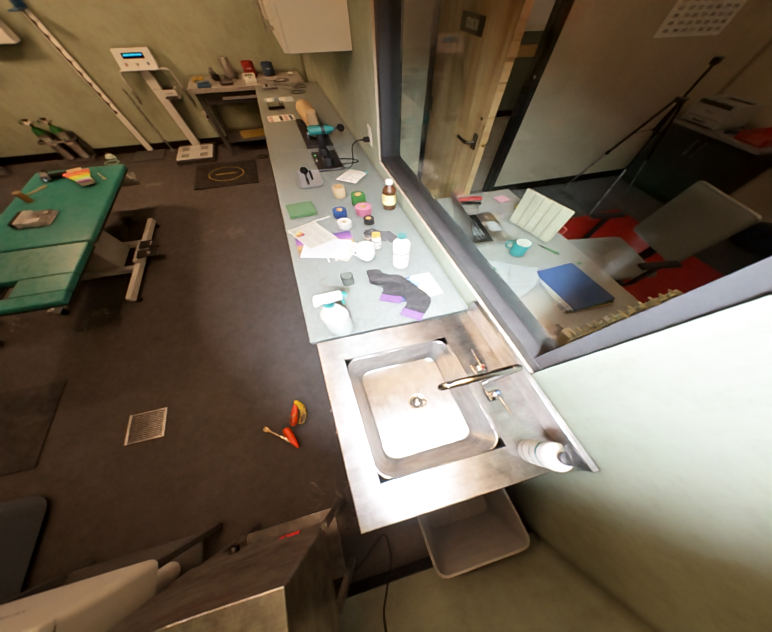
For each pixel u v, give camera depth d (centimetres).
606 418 54.8
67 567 118.1
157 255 237.0
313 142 182.6
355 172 156.0
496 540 104.9
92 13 245.3
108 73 282.7
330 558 111.3
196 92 278.7
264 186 305.8
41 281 149.8
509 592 87.0
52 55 262.2
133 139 341.6
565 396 64.8
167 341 185.6
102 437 149.3
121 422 154.0
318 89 254.8
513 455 71.9
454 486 67.7
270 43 291.9
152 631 55.7
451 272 105.6
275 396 163.3
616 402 51.0
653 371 42.2
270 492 134.6
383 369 108.9
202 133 354.2
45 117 302.2
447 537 116.0
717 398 35.3
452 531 119.9
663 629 59.8
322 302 72.1
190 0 252.2
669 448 44.0
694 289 34.7
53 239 171.5
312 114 162.4
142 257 216.6
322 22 118.0
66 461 142.3
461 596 90.9
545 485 90.7
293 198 144.6
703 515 42.4
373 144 149.3
